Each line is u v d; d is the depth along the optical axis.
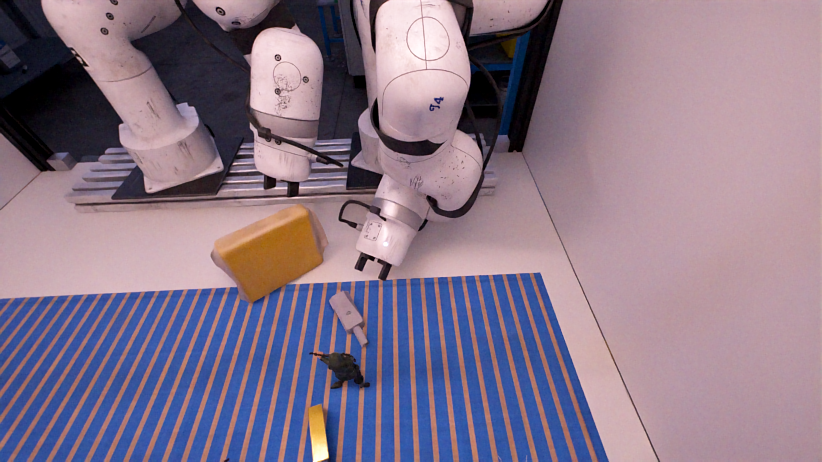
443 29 0.251
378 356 0.443
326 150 0.683
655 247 0.355
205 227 0.604
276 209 0.631
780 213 0.237
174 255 0.563
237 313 0.489
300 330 0.470
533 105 0.653
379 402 0.407
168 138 0.571
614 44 0.407
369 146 0.587
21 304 0.506
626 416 0.393
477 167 0.376
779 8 0.232
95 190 0.624
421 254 0.554
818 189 0.215
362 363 0.438
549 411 0.397
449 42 0.251
